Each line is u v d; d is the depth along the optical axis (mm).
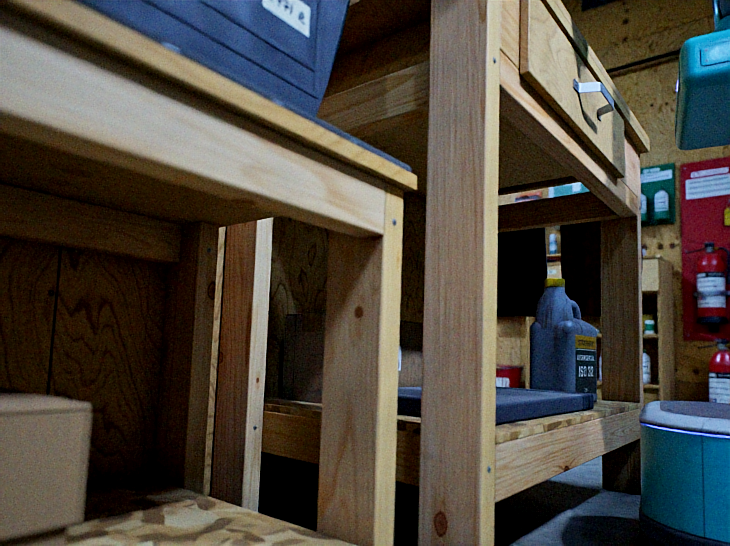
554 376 1199
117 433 846
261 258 965
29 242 757
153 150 403
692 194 3237
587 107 985
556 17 861
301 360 1039
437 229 721
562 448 871
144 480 863
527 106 799
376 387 614
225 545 593
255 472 939
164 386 888
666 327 3061
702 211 3196
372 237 639
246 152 472
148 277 895
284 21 594
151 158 402
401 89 830
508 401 815
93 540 593
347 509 624
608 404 1233
